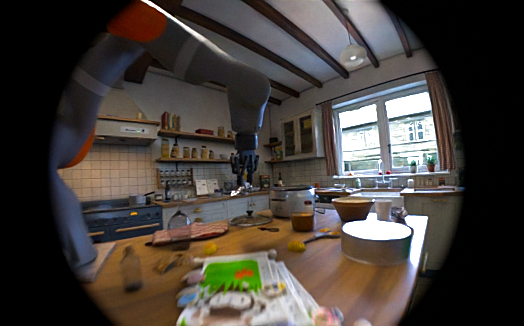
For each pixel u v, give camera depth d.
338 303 0.300
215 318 0.268
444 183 1.717
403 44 1.789
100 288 0.343
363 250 0.442
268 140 3.872
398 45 1.934
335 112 3.025
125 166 2.122
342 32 1.822
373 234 0.458
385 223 0.541
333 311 0.257
